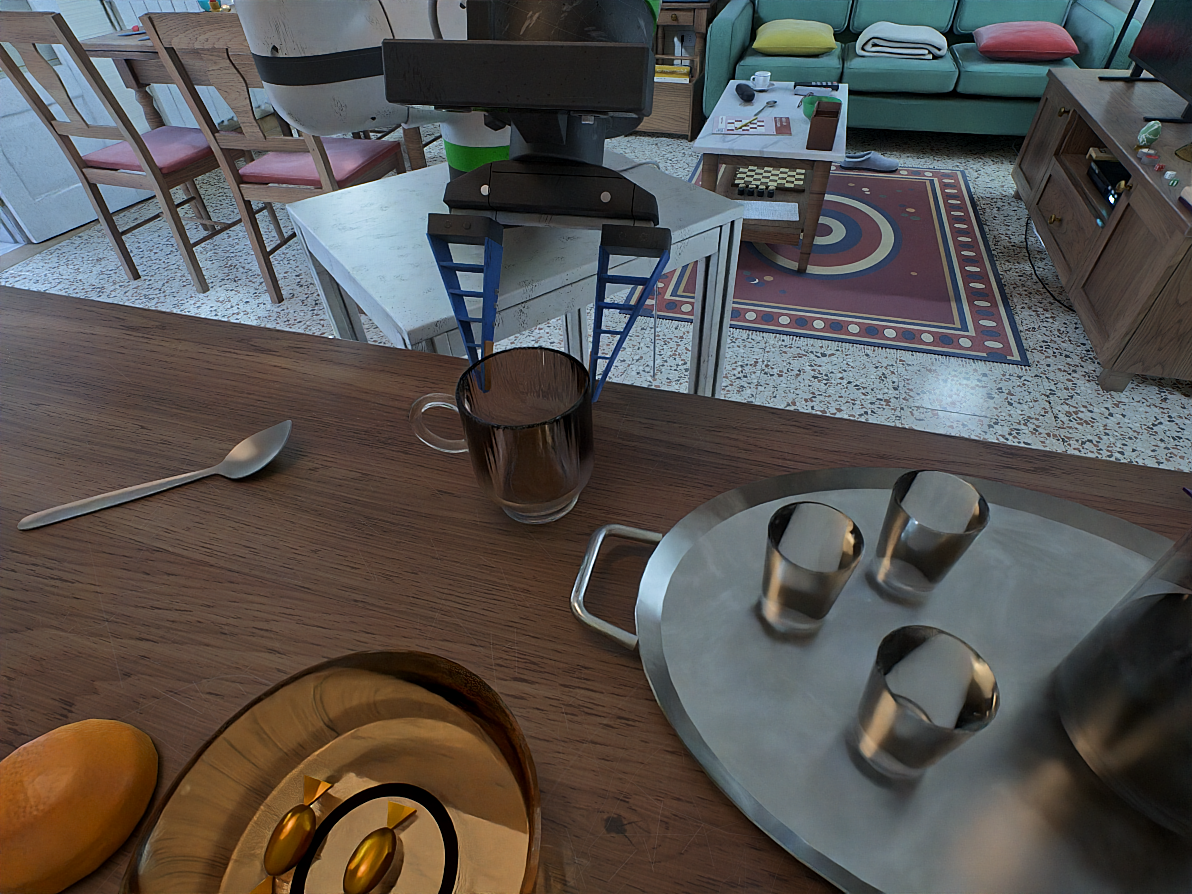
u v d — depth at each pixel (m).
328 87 0.615
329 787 0.256
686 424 0.466
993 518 0.385
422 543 0.392
